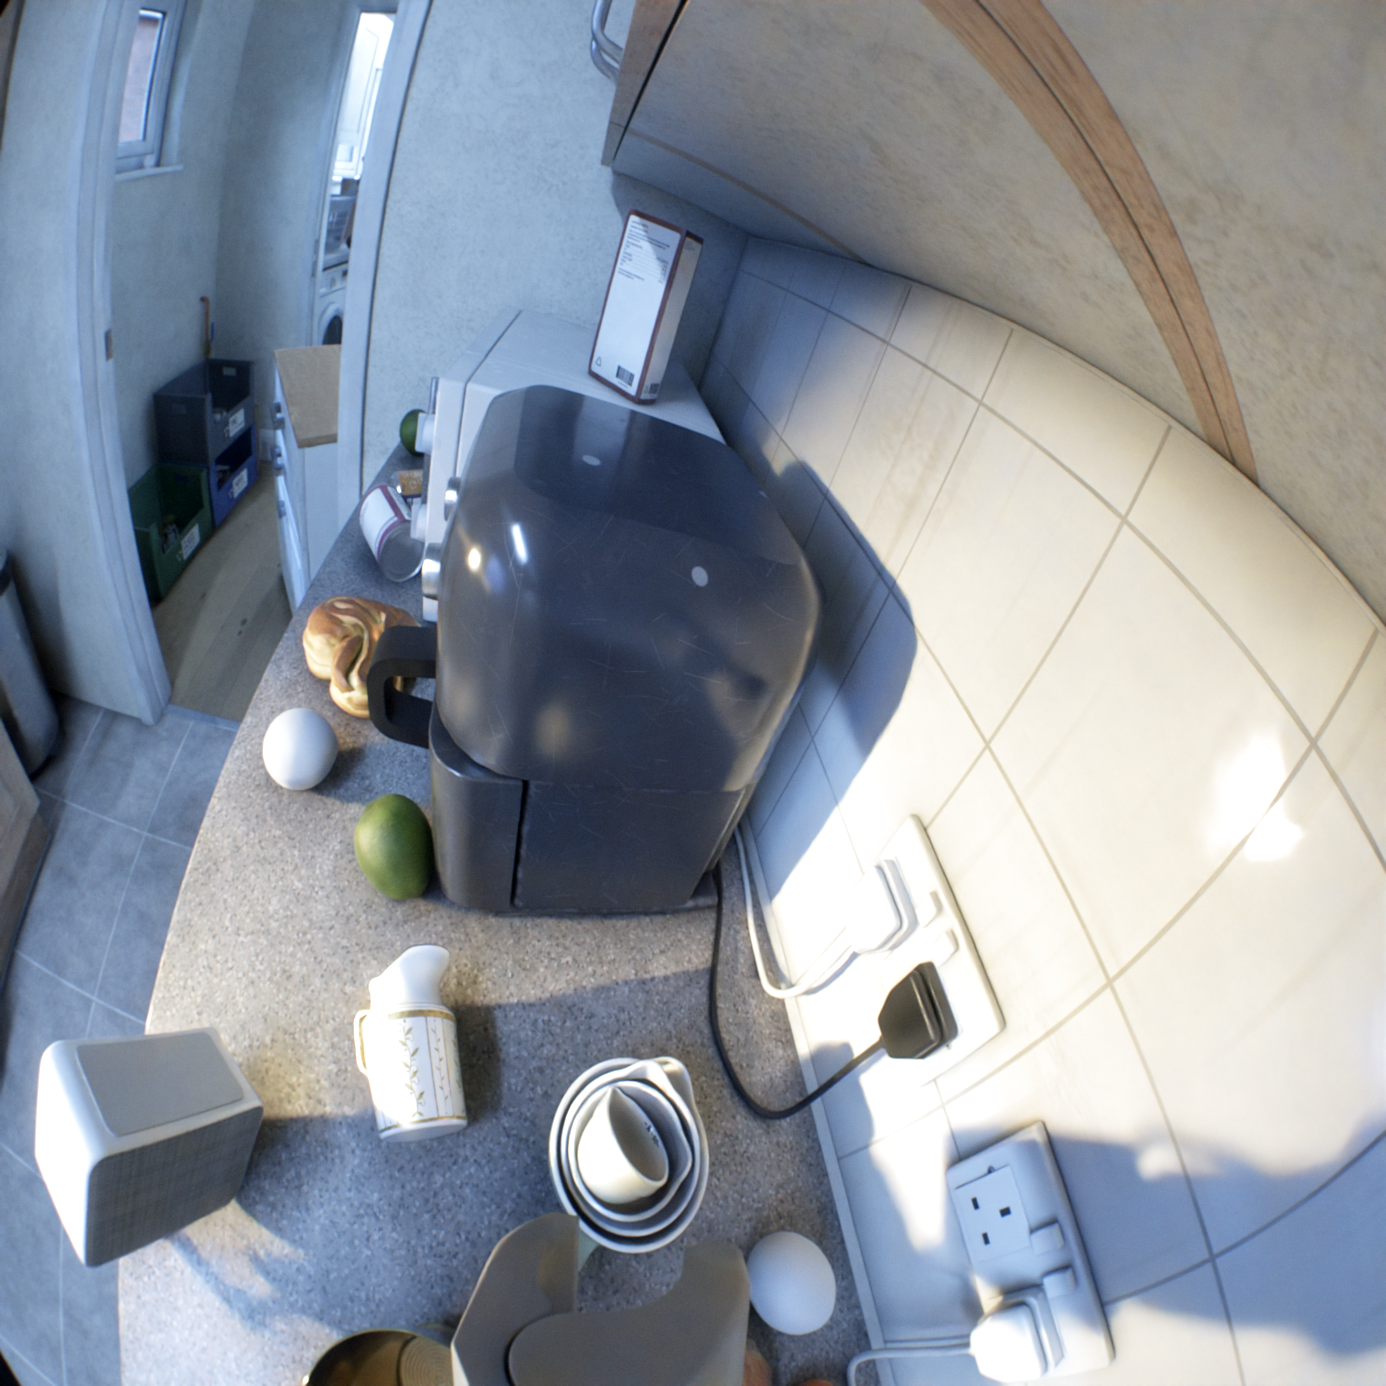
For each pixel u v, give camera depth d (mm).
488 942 390
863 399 471
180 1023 207
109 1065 97
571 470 290
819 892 458
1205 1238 100
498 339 594
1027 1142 210
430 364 825
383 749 456
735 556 305
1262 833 135
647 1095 293
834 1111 384
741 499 372
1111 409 227
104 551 676
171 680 1106
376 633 488
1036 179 114
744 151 292
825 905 446
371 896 362
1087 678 241
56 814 611
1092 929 216
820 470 536
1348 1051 66
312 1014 279
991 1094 252
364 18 1103
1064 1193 182
